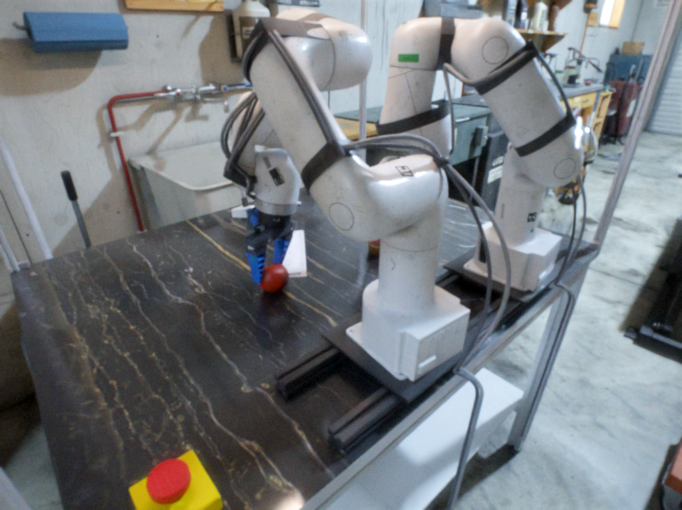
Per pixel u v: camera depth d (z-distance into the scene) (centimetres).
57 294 78.3
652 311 189.5
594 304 205.7
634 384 156.8
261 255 72.7
